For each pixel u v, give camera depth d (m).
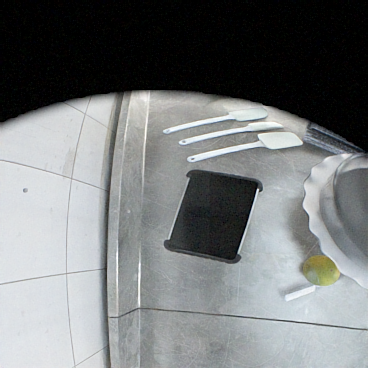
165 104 0.364
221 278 0.519
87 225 0.420
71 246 0.395
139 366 0.652
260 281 0.498
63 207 0.347
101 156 0.381
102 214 0.453
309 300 0.479
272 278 0.488
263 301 0.510
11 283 0.297
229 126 0.365
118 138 0.362
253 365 0.565
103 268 0.506
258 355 0.554
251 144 0.370
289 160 0.370
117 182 0.405
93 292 0.487
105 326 0.553
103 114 0.315
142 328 0.612
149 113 0.390
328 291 0.459
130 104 0.313
